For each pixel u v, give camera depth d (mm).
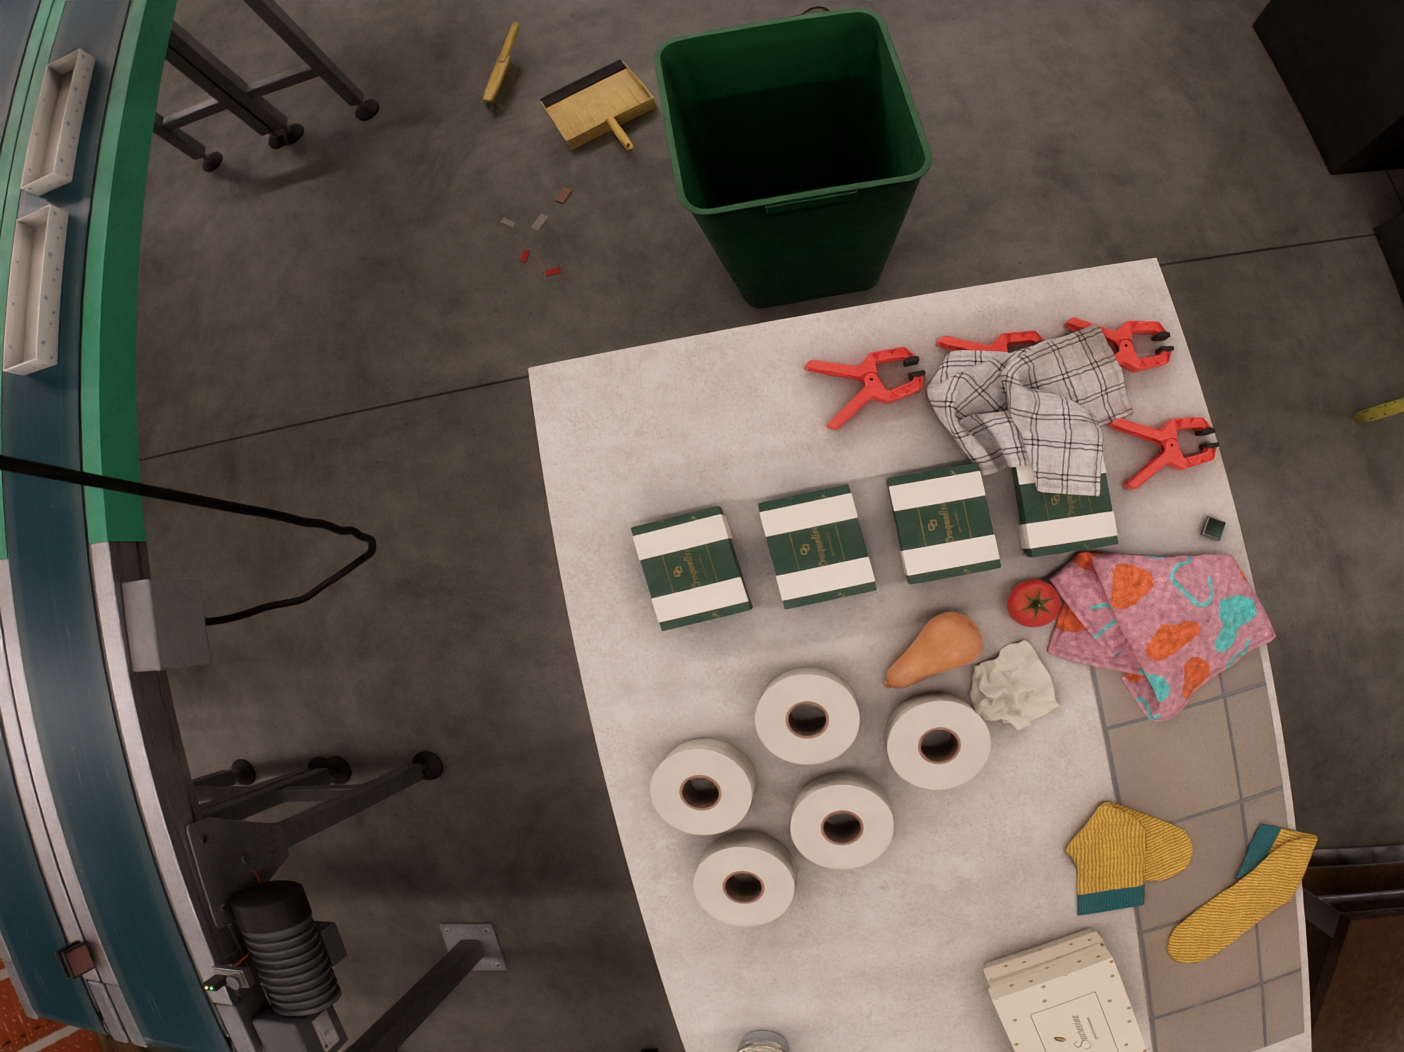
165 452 1760
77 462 882
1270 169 1819
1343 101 1663
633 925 1488
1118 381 903
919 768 787
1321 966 1250
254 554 1694
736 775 792
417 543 1689
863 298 1775
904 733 796
